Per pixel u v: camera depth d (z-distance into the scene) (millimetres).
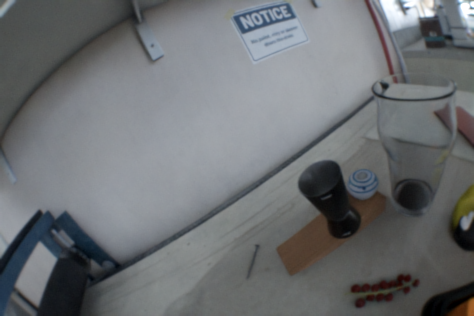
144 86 329
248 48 384
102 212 352
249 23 367
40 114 241
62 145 283
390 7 540
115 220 368
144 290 237
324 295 144
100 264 342
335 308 126
